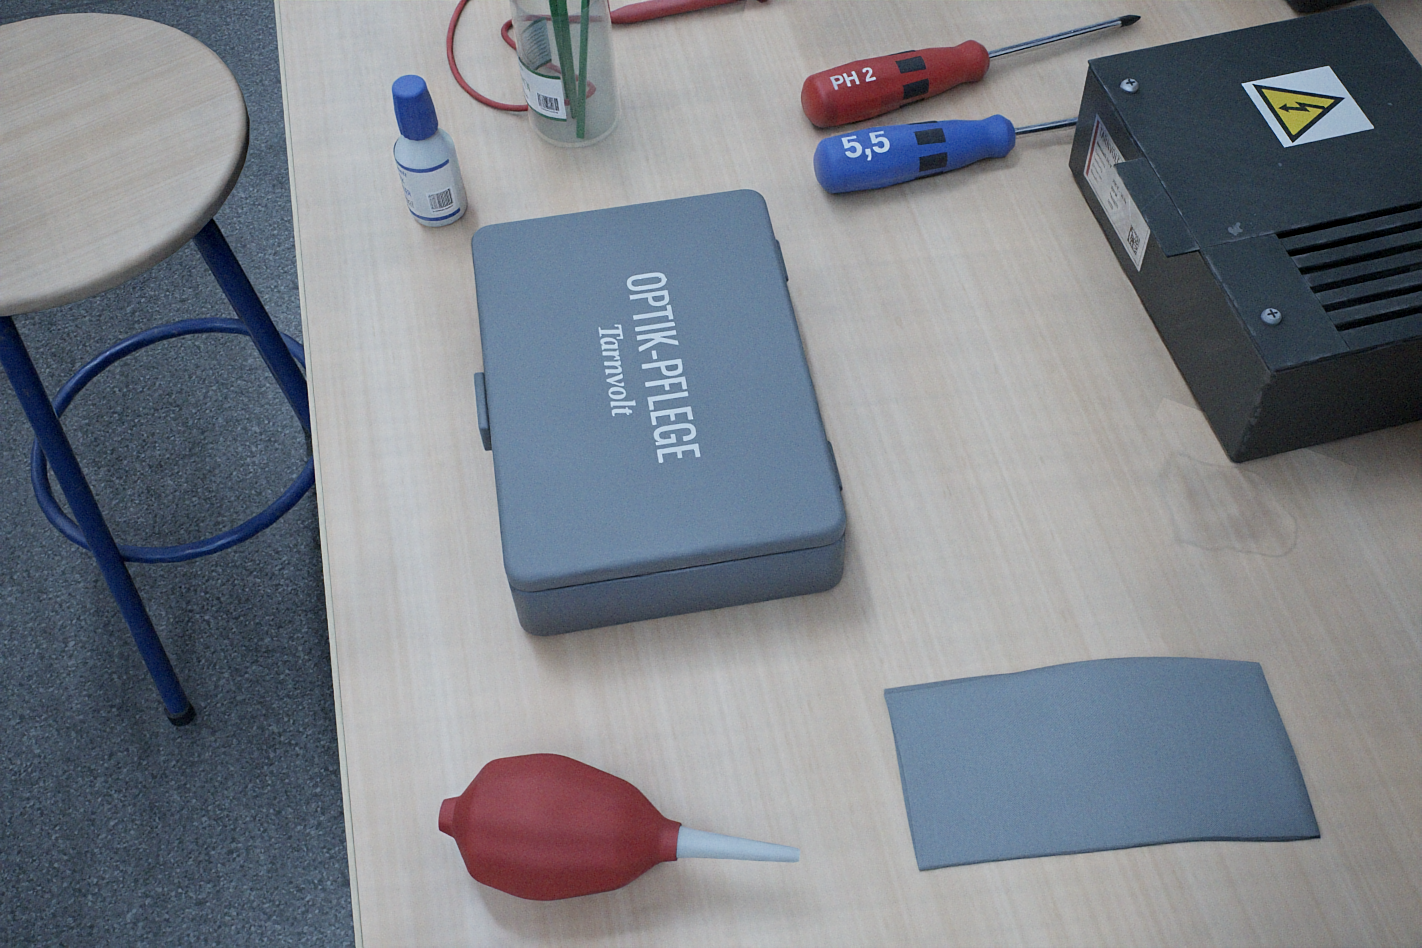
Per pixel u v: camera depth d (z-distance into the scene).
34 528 1.767
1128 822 0.603
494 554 0.684
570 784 0.566
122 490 1.794
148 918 1.502
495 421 0.663
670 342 0.685
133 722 1.623
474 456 0.715
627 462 0.649
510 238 0.724
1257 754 0.617
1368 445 0.705
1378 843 0.597
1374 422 0.696
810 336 0.751
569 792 0.564
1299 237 0.681
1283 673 0.640
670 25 0.886
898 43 0.871
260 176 2.085
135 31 1.301
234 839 1.546
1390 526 0.680
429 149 0.762
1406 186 0.697
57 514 1.475
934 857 0.597
